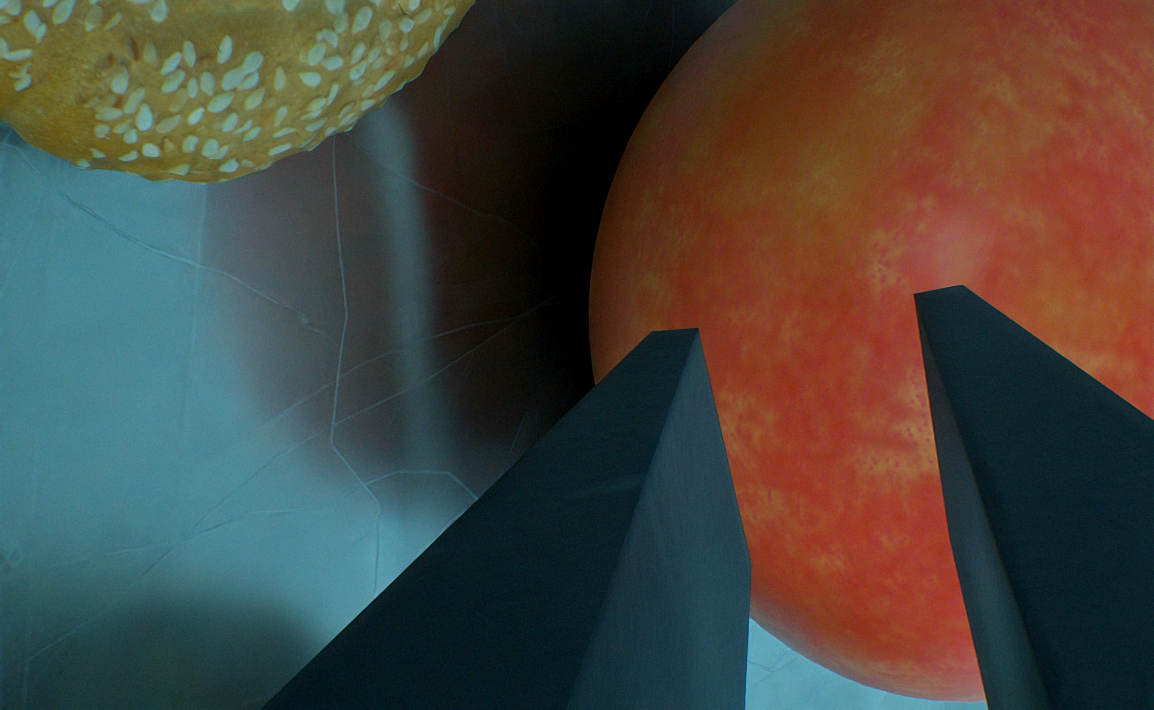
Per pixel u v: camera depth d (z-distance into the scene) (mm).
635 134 244
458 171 245
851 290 212
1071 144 209
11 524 215
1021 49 213
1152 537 55
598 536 61
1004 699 64
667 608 65
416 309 245
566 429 67
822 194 215
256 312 230
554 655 56
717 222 221
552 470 65
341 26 201
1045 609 53
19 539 216
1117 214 209
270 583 237
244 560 235
